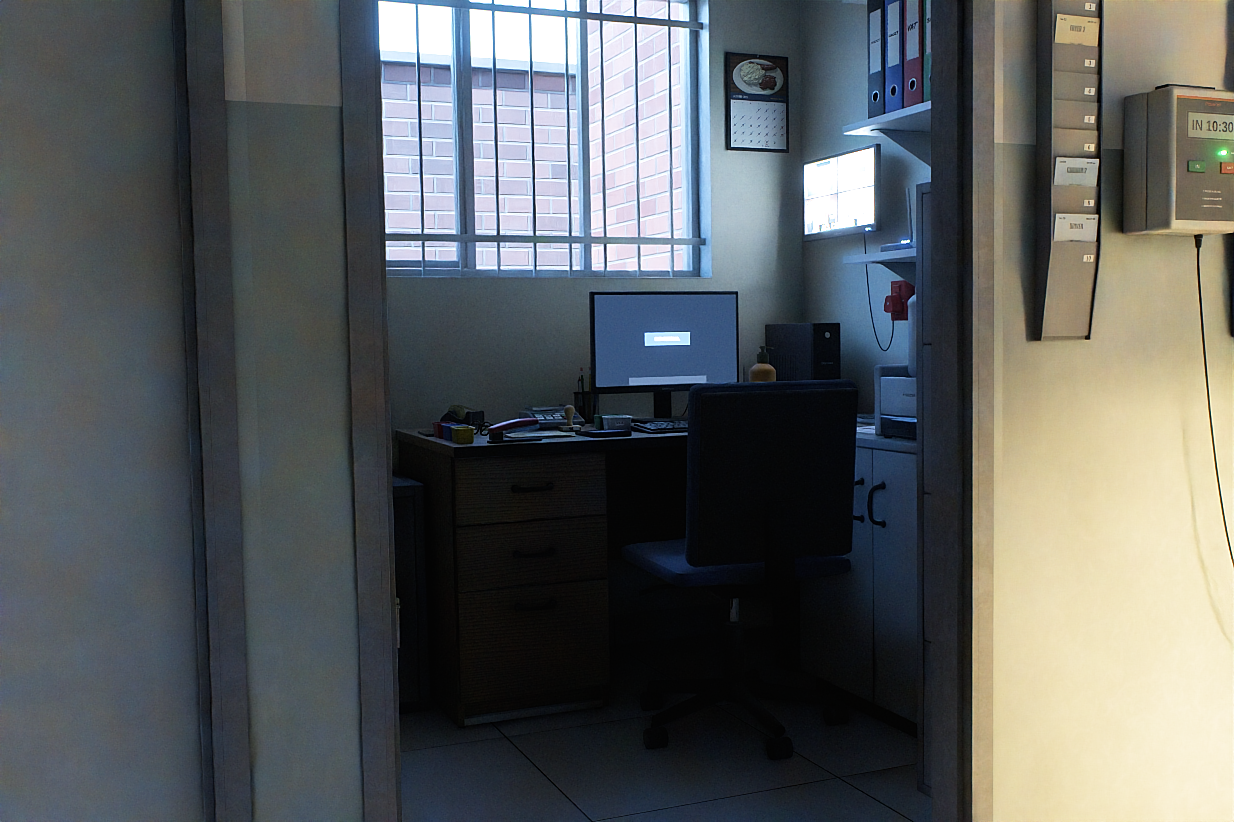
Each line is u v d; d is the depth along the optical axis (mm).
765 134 4120
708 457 2791
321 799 1573
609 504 3890
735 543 2844
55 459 1484
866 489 3112
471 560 3128
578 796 2697
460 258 3797
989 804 1980
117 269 1500
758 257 4147
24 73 1450
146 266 1512
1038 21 1934
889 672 3051
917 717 2683
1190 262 2093
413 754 2990
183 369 1535
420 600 3316
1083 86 1944
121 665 1525
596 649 3273
